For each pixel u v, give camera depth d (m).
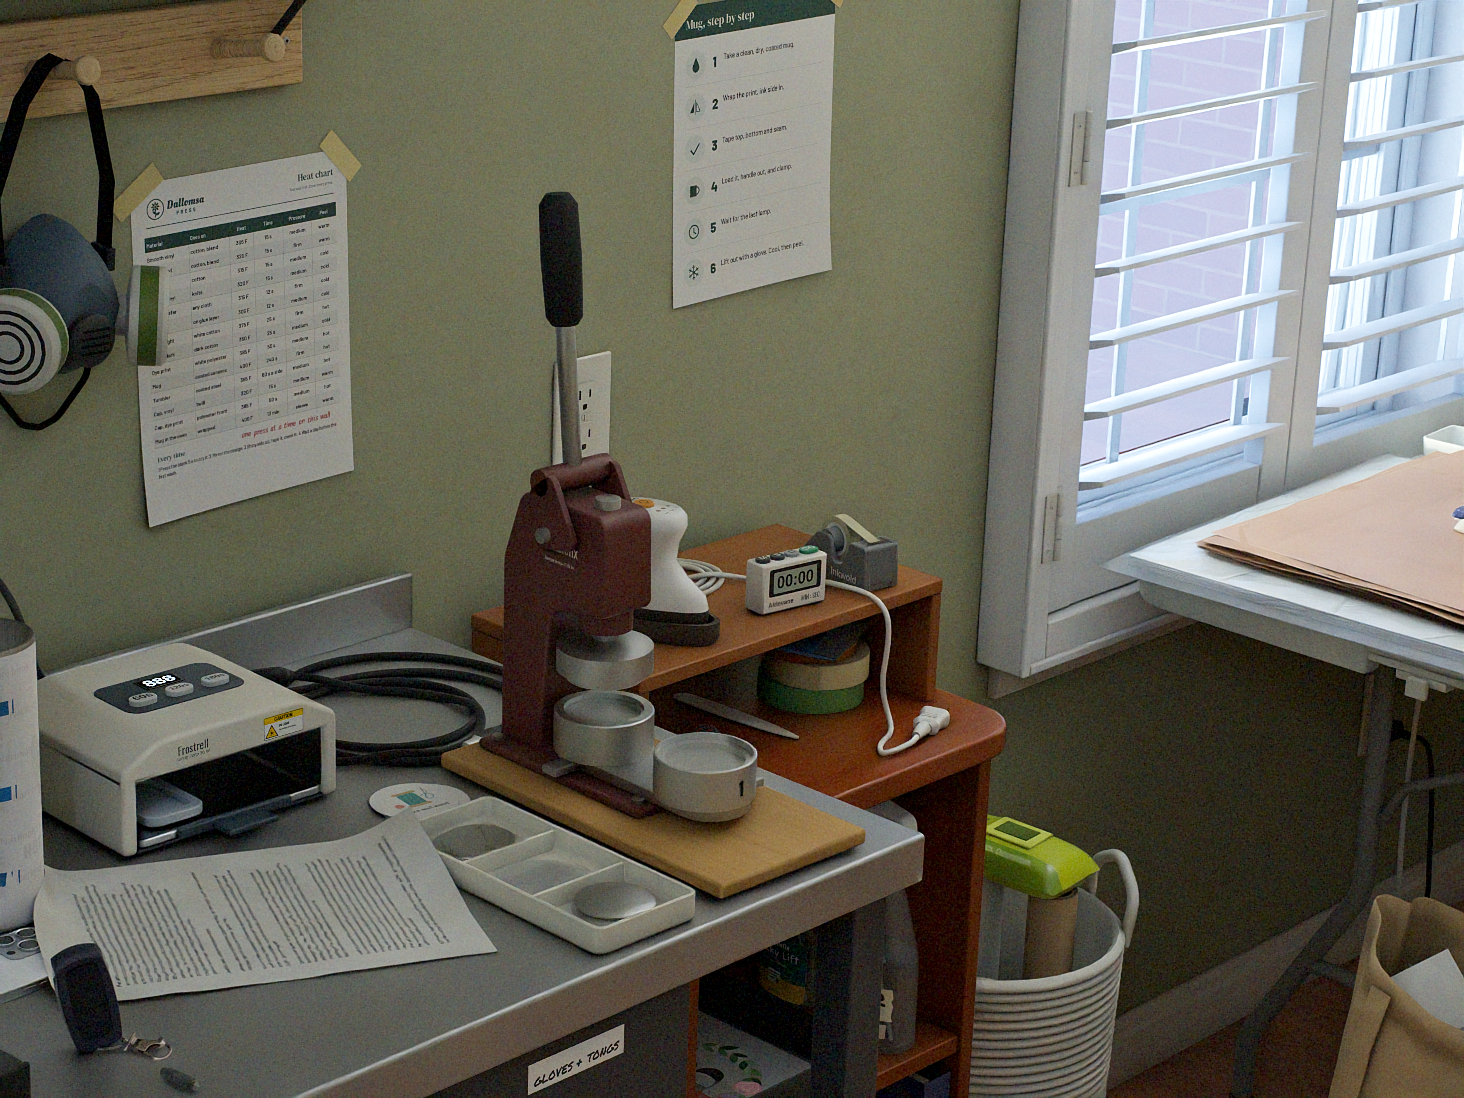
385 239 2.650
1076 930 3.348
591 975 2.119
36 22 2.329
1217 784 3.857
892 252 3.144
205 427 2.559
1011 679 3.451
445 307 2.720
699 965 2.200
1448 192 3.746
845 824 2.329
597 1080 2.169
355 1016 2.048
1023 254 3.254
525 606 2.400
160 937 2.145
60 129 2.386
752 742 2.858
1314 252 3.620
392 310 2.676
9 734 2.099
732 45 2.899
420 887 2.228
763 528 3.056
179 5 2.422
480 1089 2.083
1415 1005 3.085
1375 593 3.283
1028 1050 3.155
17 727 2.102
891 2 3.047
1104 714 3.635
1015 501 3.332
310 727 2.345
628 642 2.369
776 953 3.061
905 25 3.071
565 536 2.331
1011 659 3.384
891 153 3.104
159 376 2.512
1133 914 3.249
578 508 2.336
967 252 3.232
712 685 2.989
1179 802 3.803
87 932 2.147
